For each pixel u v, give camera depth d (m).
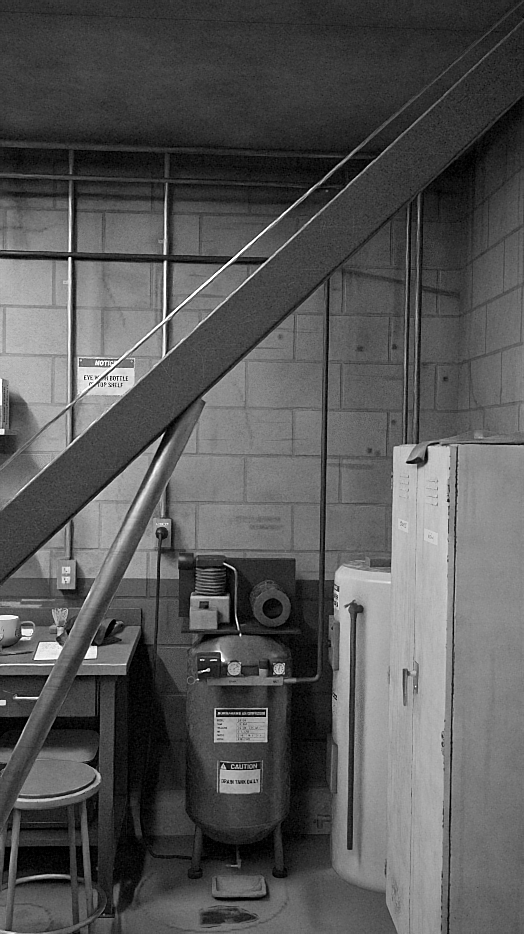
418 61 2.969
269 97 3.289
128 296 3.901
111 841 3.286
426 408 3.981
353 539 3.978
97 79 3.154
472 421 3.761
